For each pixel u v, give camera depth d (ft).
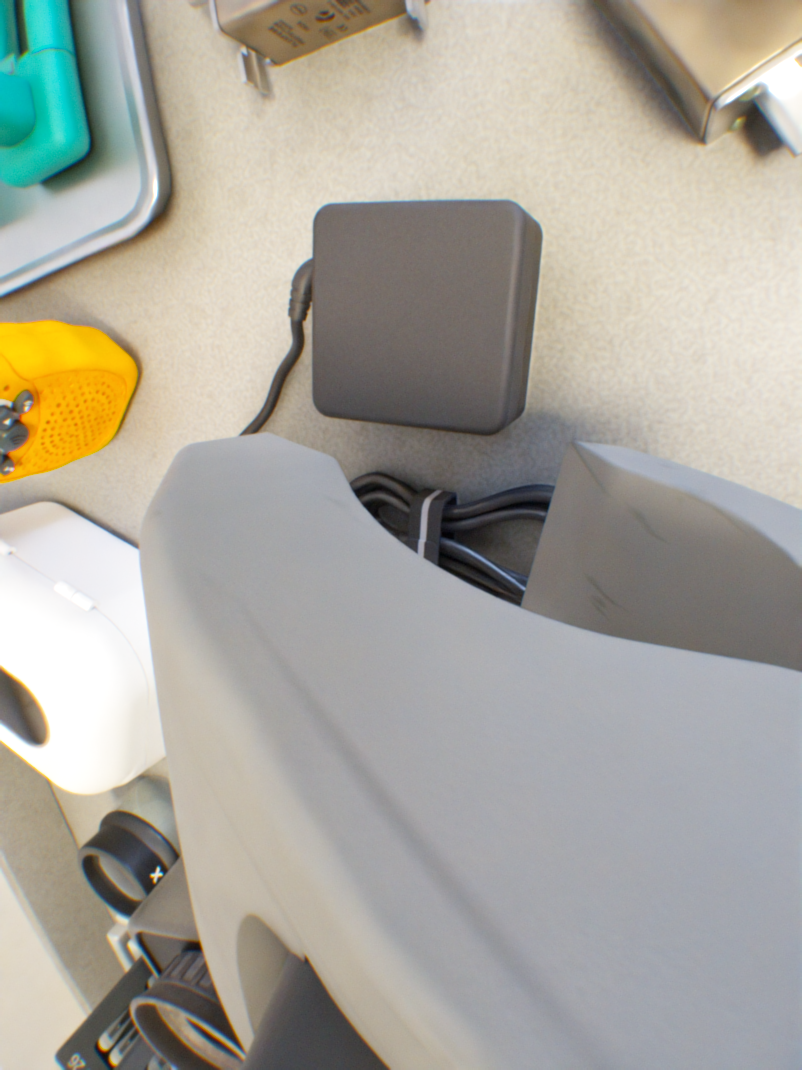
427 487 0.614
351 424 0.626
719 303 0.466
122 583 0.713
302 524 0.206
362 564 0.184
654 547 0.307
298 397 0.640
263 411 0.646
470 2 0.461
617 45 0.433
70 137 0.597
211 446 0.313
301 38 0.492
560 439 0.548
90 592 0.680
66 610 0.643
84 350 0.608
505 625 0.165
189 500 0.227
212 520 0.207
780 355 0.460
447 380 0.484
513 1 0.449
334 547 0.192
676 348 0.489
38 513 0.782
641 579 0.317
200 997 0.515
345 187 0.552
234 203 0.600
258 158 0.575
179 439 0.720
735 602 0.256
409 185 0.530
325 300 0.503
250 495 0.232
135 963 0.949
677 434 0.509
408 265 0.468
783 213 0.428
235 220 0.605
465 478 0.595
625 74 0.438
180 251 0.641
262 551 0.187
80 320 0.726
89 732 0.637
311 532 0.201
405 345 0.489
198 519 0.208
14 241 0.724
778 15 0.316
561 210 0.490
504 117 0.483
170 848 0.858
